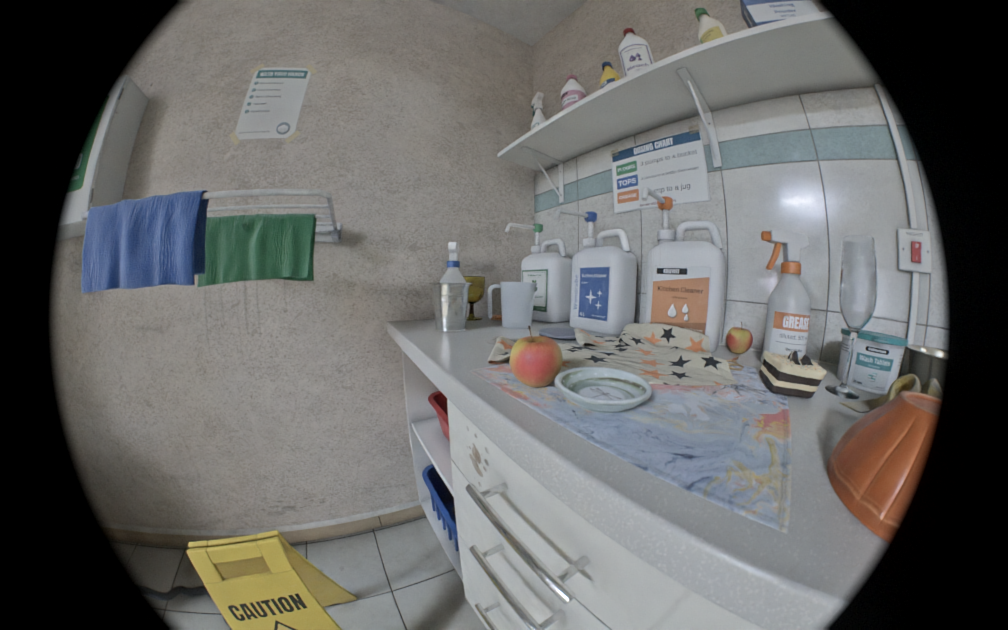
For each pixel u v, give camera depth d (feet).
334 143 1.985
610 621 0.410
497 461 0.918
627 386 0.807
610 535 0.384
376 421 2.615
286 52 1.354
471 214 2.969
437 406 2.354
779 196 1.077
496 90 2.873
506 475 0.867
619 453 0.511
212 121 1.154
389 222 2.465
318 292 2.163
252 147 1.510
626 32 1.335
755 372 0.928
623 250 2.008
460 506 1.344
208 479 1.447
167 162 0.958
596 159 2.480
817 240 0.892
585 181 2.660
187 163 1.116
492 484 0.967
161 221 0.591
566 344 1.632
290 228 1.469
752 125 1.087
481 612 0.945
